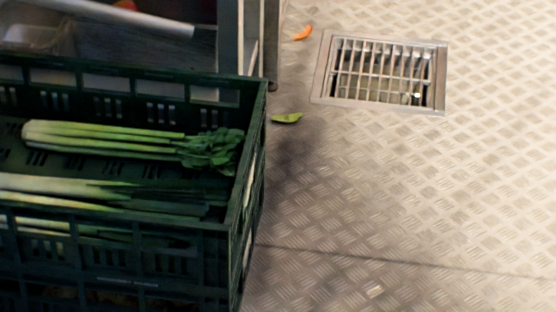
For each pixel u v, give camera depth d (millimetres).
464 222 2139
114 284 1780
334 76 2620
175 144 2041
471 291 2002
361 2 2730
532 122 2385
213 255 1716
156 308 1867
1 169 1974
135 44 2065
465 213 2159
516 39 2626
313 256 2057
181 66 2085
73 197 1877
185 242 1845
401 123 2368
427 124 2368
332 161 2266
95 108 2087
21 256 1778
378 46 2612
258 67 2288
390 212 2155
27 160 2000
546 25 2676
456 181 2230
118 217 1680
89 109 2052
